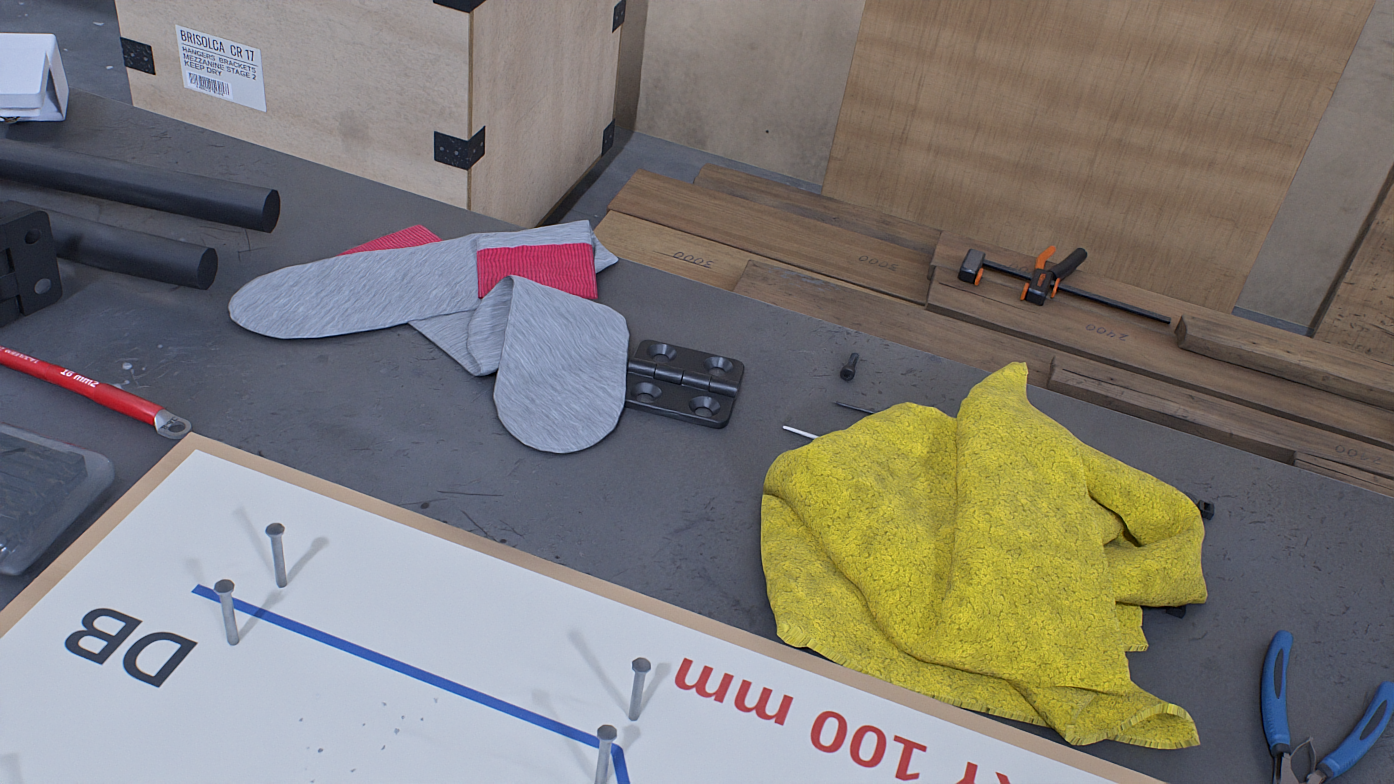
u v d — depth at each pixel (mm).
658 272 786
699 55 2586
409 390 677
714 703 531
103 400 634
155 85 2073
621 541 615
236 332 695
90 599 531
